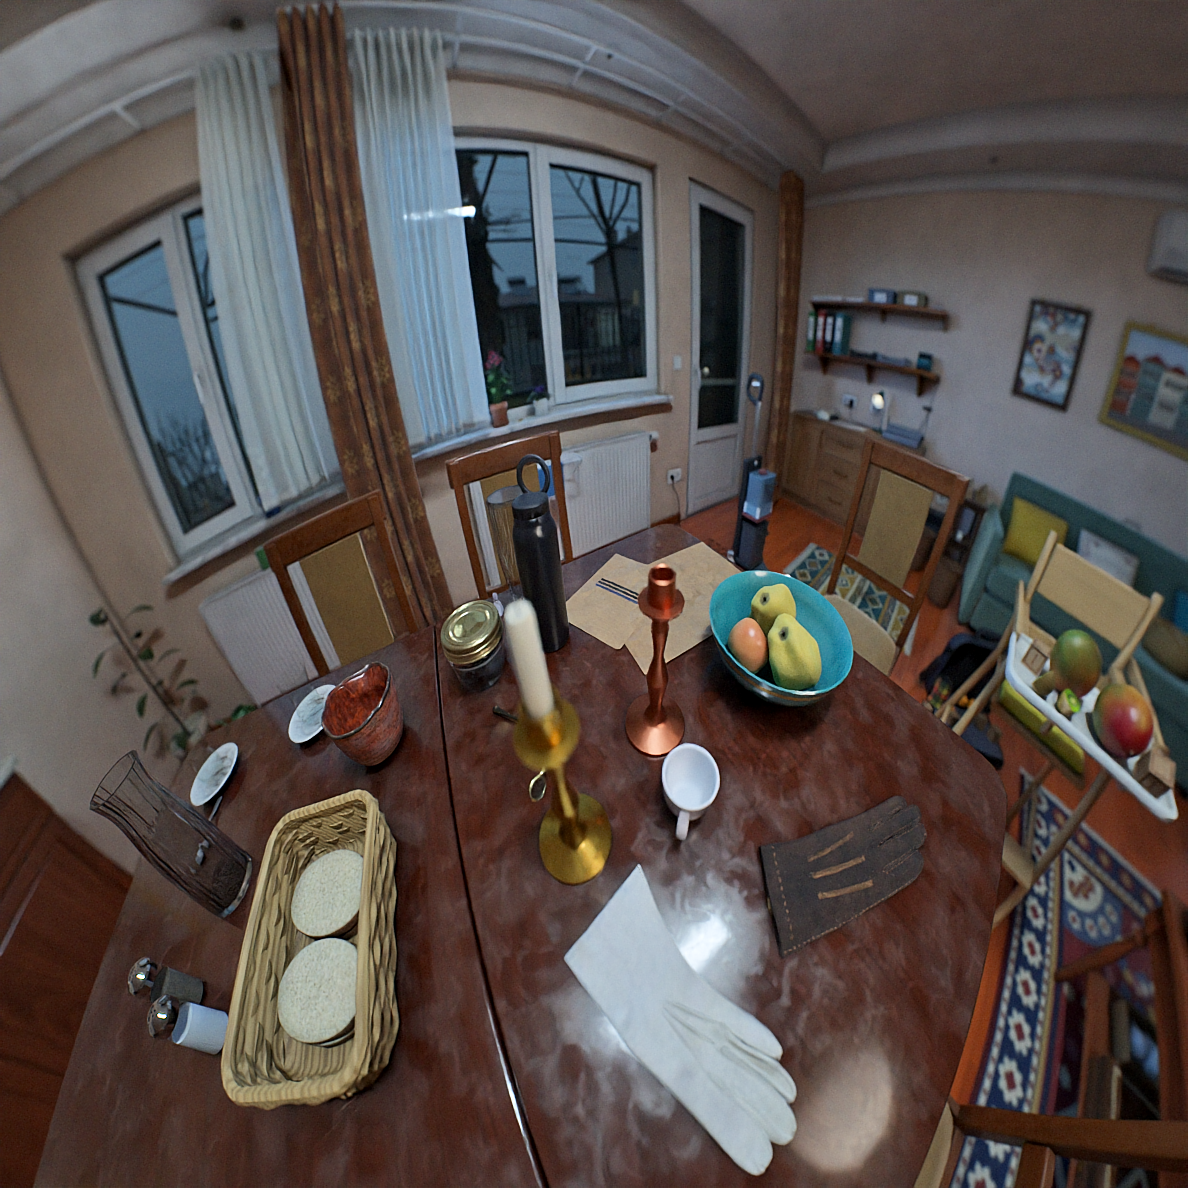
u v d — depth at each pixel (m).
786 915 0.220
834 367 2.449
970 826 0.212
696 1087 0.137
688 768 0.343
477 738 0.414
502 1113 0.131
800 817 0.293
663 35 0.799
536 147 1.163
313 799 0.319
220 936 0.159
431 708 0.453
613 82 1.077
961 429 1.559
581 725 0.425
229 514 0.982
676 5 0.700
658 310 1.930
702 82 1.052
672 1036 0.167
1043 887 0.388
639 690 0.463
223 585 1.010
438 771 0.373
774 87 1.066
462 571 1.841
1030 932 0.338
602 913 0.249
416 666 0.524
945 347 1.494
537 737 0.199
